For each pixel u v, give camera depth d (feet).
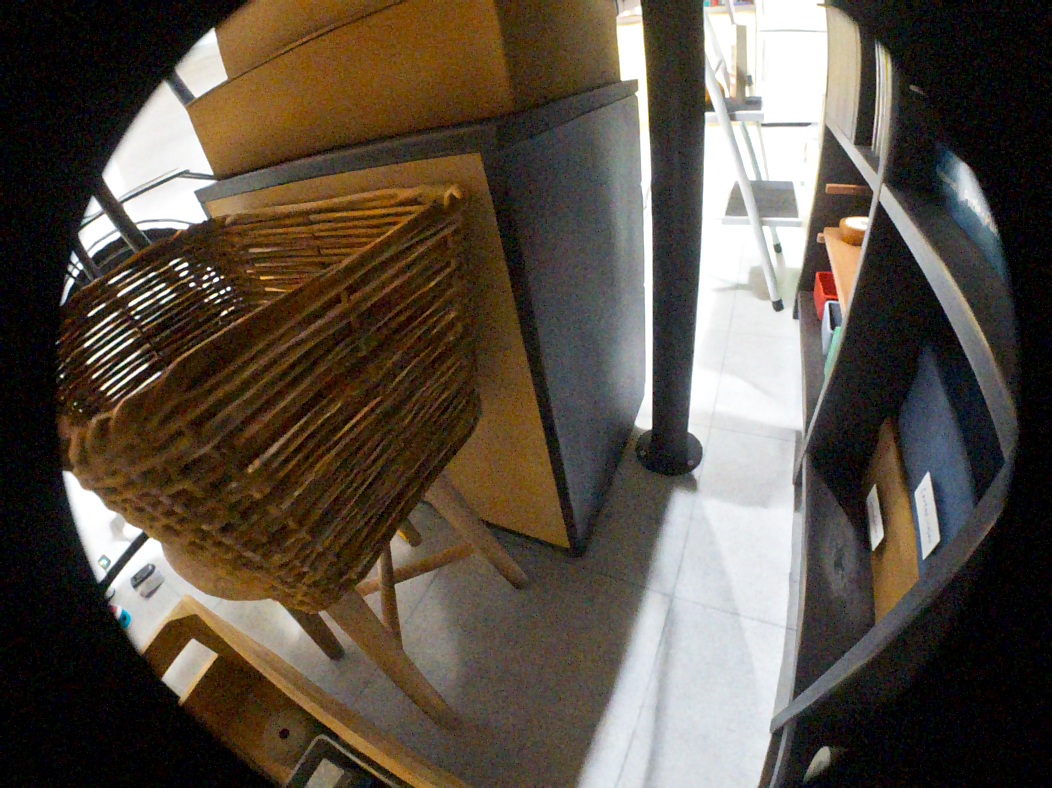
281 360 0.499
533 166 0.940
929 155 1.028
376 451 0.727
